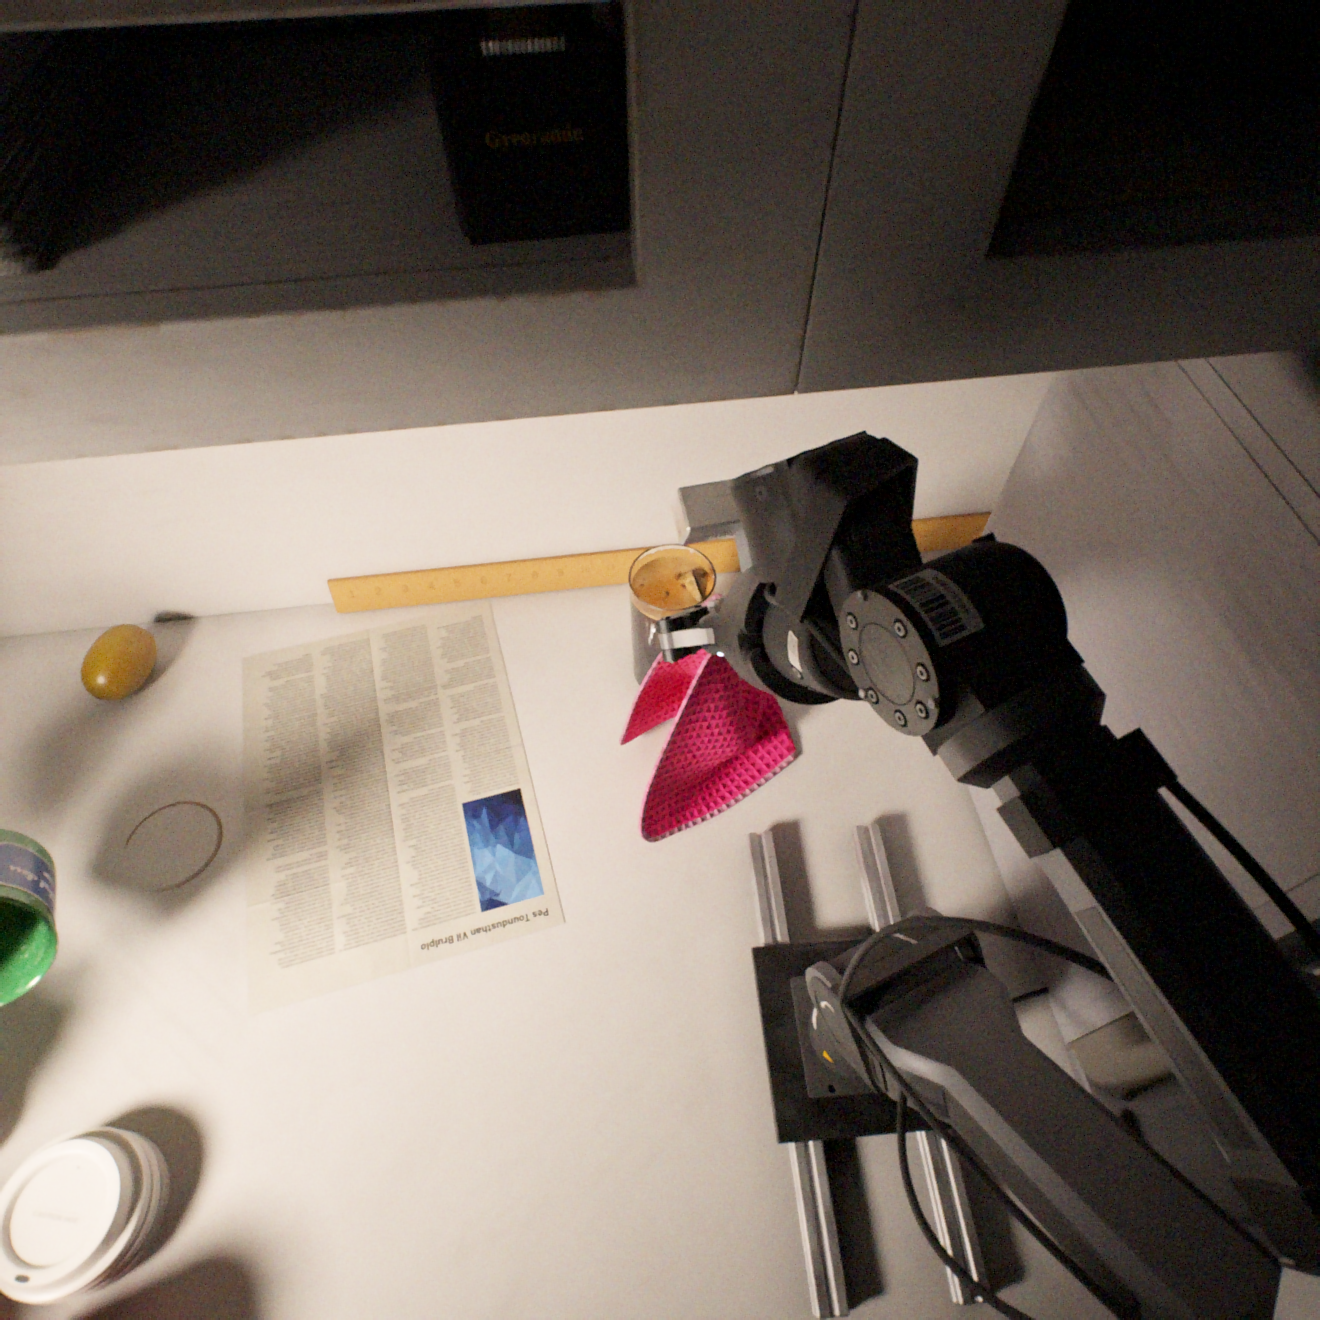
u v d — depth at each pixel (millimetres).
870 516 323
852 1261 535
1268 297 319
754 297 289
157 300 276
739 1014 619
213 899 668
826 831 701
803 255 279
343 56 387
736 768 732
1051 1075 389
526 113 262
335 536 768
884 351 315
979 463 805
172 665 796
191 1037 610
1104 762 261
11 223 278
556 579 838
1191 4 413
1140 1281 311
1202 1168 561
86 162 322
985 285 298
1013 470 585
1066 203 309
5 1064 600
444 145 268
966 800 717
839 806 714
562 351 296
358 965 638
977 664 272
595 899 668
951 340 315
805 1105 561
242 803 715
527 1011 620
